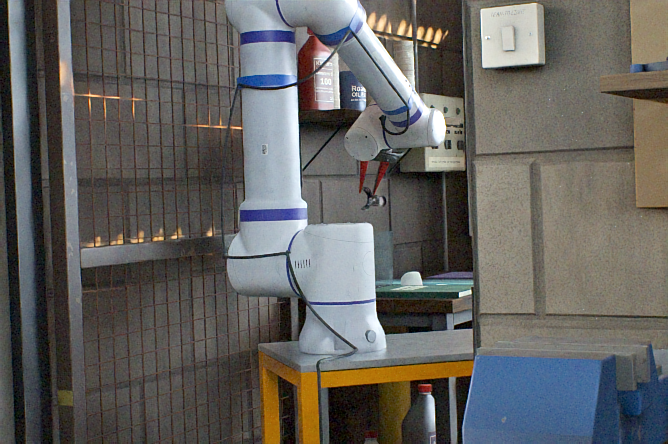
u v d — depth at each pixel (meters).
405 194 4.168
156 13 2.720
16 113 2.355
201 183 3.123
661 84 1.474
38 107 2.409
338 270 2.697
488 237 1.805
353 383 2.579
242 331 3.270
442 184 4.329
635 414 0.959
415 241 4.233
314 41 3.406
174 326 3.006
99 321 2.760
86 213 2.727
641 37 1.667
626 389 0.914
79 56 2.718
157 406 2.698
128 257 2.579
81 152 2.716
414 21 4.140
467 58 1.815
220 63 3.202
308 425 2.551
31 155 2.389
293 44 2.829
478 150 1.808
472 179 1.819
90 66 2.750
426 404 3.418
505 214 1.790
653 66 1.502
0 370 2.346
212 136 3.165
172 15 3.023
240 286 2.841
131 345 2.859
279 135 2.796
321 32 2.799
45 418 2.409
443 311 3.211
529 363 0.910
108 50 2.807
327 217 3.688
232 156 2.995
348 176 3.821
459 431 4.538
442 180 4.329
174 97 3.022
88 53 2.745
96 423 2.744
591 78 1.721
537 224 1.773
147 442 2.904
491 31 1.756
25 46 2.380
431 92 4.372
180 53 3.048
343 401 3.755
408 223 4.185
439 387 3.255
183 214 3.047
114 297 2.807
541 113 1.759
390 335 3.001
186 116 3.066
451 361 2.645
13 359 2.369
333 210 3.722
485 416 0.905
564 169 1.746
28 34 2.388
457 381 4.527
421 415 3.393
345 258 2.697
